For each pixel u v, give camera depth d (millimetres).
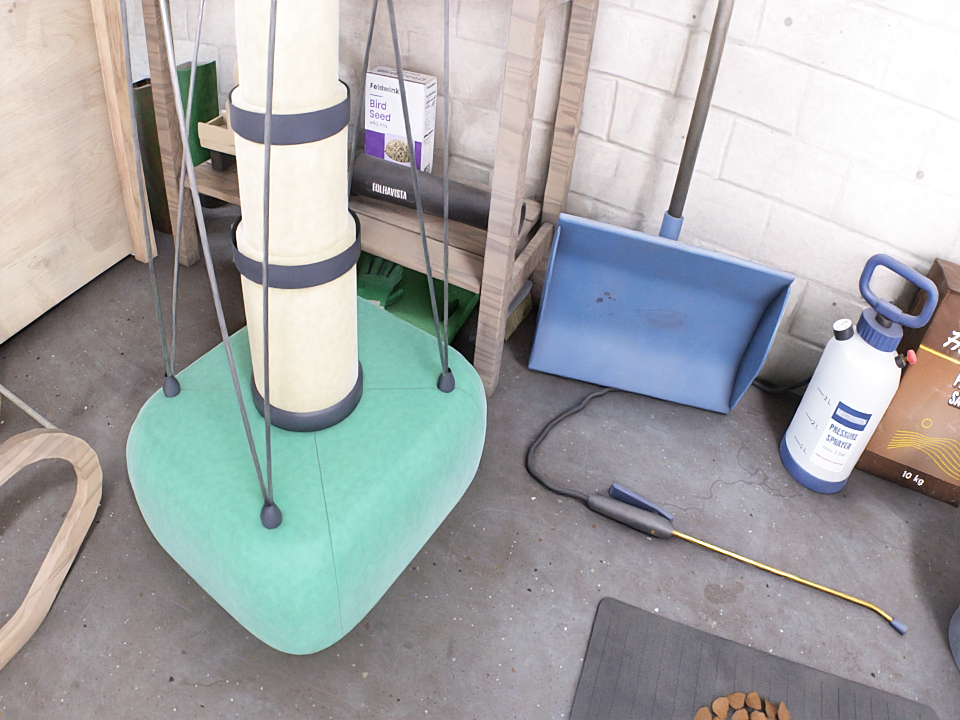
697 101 1048
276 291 763
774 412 1324
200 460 830
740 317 1192
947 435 1088
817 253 1205
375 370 1004
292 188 698
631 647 892
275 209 711
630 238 1075
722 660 884
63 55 1118
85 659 772
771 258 1257
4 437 1029
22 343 1219
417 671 842
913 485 1176
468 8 1272
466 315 1426
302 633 796
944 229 1060
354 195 1295
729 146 1185
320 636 822
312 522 783
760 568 1020
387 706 800
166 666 790
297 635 796
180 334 1300
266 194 562
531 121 973
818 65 1034
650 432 1239
